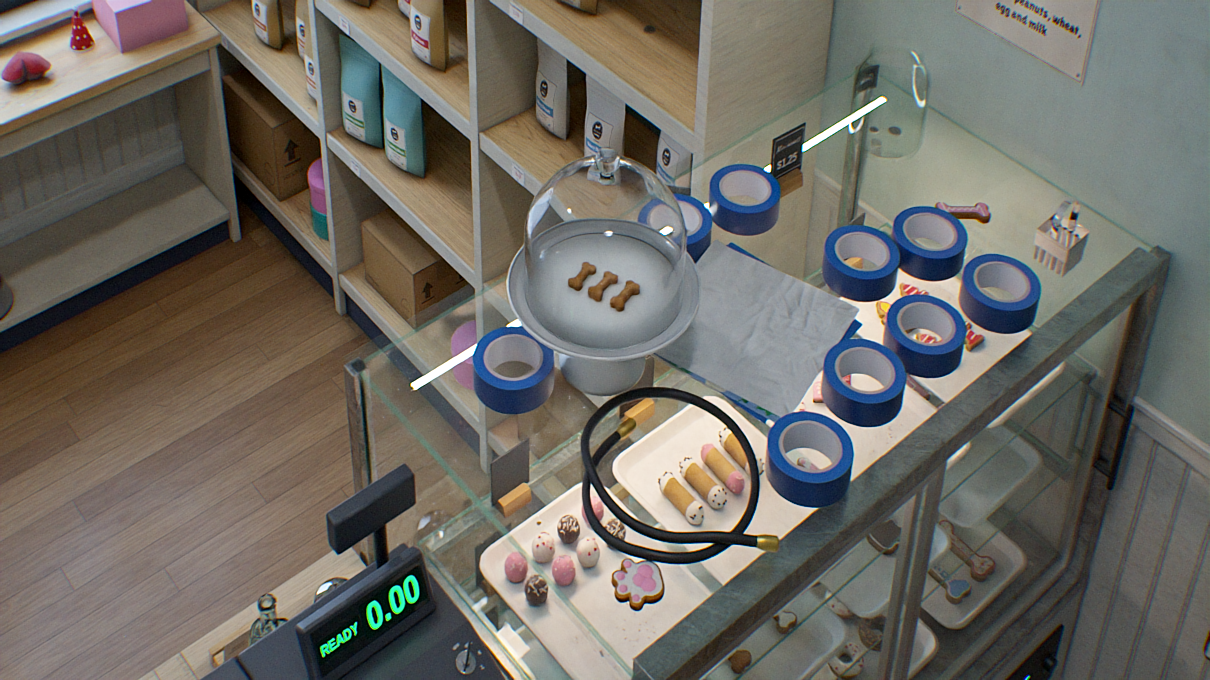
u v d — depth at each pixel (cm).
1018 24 241.7
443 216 364.9
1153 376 242.9
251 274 432.7
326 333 414.8
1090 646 273.9
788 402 202.5
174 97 445.2
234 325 416.4
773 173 236.2
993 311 212.8
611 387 203.0
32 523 362.2
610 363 203.7
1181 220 229.1
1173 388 240.5
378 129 381.4
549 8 296.3
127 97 398.8
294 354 408.2
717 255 225.1
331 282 422.8
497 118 327.7
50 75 391.1
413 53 349.1
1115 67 229.8
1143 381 244.8
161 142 448.4
